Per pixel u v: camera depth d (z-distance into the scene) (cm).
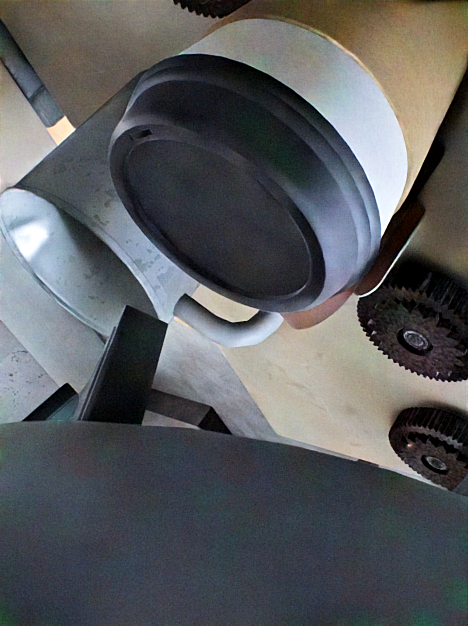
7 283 251.2
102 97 33.7
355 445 46.3
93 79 33.0
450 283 28.6
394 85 15.0
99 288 32.5
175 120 13.6
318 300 15.9
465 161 24.4
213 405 271.9
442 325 28.8
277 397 47.6
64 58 33.1
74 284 32.2
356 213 14.2
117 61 31.1
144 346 5.8
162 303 26.8
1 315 251.0
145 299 32.1
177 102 13.7
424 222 27.8
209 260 17.4
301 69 14.0
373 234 14.8
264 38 14.5
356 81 14.5
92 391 5.1
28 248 30.9
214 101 13.5
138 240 25.4
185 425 272.3
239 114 13.3
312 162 13.5
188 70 14.0
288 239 15.0
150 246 25.7
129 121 14.5
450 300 28.2
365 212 14.3
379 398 40.0
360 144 14.1
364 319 32.1
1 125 36.6
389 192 15.2
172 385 281.1
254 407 250.8
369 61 14.7
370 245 15.1
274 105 13.3
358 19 15.1
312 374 42.4
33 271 31.3
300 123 13.4
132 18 28.4
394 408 39.9
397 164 15.3
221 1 23.1
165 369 272.5
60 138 167.6
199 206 15.8
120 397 5.2
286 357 42.7
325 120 13.5
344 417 44.2
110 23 29.4
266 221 14.9
